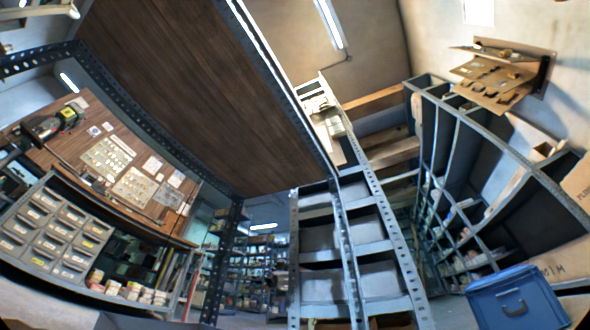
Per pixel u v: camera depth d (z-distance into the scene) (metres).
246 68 0.404
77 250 0.718
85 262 0.723
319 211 0.630
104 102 2.608
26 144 0.710
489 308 0.382
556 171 0.594
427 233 3.195
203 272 4.803
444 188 1.852
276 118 0.499
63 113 1.005
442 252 2.342
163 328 0.237
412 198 3.209
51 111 1.088
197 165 0.645
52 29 1.371
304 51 2.151
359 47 2.087
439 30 1.308
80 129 1.351
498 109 0.815
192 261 4.699
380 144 2.649
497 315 0.337
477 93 0.990
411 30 1.741
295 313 0.365
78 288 0.580
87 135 1.410
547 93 0.570
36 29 1.122
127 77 0.406
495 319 0.331
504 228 1.132
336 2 1.746
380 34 1.957
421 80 1.927
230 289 2.452
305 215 0.642
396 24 1.855
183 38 0.350
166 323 0.251
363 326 0.248
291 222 0.641
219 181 0.711
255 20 1.900
